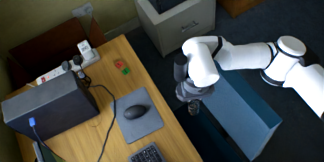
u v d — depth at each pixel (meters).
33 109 1.174
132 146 1.345
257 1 2.521
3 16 1.902
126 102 1.449
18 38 2.086
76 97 1.235
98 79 1.536
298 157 1.934
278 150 1.970
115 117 1.419
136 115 1.384
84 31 2.232
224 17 2.541
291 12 2.477
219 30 2.485
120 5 2.332
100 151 1.354
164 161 1.282
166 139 1.340
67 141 1.397
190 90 0.870
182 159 1.289
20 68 2.132
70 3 2.083
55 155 0.969
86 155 1.353
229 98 1.145
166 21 2.092
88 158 1.345
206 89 0.872
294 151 1.954
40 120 1.252
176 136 1.341
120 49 1.608
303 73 0.798
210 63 0.757
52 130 1.356
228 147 1.452
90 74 1.557
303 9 2.475
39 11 2.007
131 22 2.517
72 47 2.281
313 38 2.334
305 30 2.377
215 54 0.831
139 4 2.147
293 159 1.932
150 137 1.354
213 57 0.843
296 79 0.814
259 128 1.056
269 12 2.505
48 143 1.405
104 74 1.546
